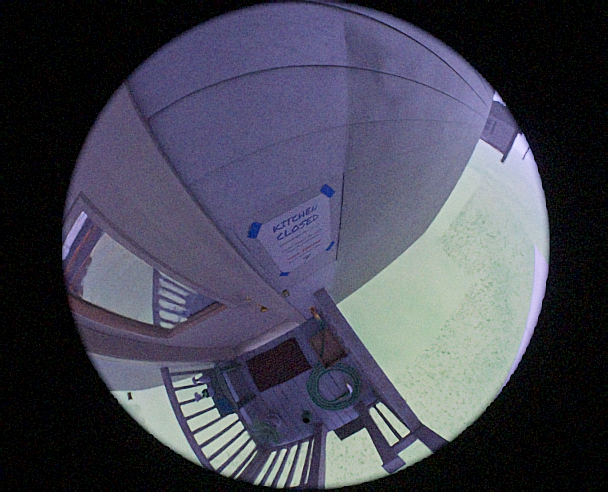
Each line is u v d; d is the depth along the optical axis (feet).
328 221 1.563
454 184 4.582
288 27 0.263
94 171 0.345
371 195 1.637
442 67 0.559
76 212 0.319
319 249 1.900
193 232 0.798
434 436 0.757
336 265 2.639
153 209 0.557
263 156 0.759
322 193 1.228
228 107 0.478
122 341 1.275
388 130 1.023
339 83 0.591
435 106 0.977
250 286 1.594
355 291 6.899
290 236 1.411
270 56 0.362
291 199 1.110
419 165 1.721
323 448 1.969
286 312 3.109
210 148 0.568
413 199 2.575
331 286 3.556
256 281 1.567
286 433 3.029
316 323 5.512
